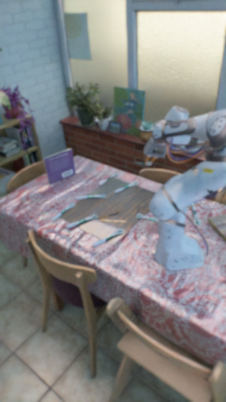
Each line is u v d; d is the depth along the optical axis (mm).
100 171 2124
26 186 2012
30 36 2797
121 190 1892
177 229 1285
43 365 1815
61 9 2859
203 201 1759
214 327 1134
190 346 1229
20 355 1873
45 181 2057
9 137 2867
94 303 1610
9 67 2729
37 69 2958
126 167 3100
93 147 3266
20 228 1753
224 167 1012
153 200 1175
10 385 1734
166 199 1152
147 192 1872
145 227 1612
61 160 1994
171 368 1255
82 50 2945
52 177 2006
